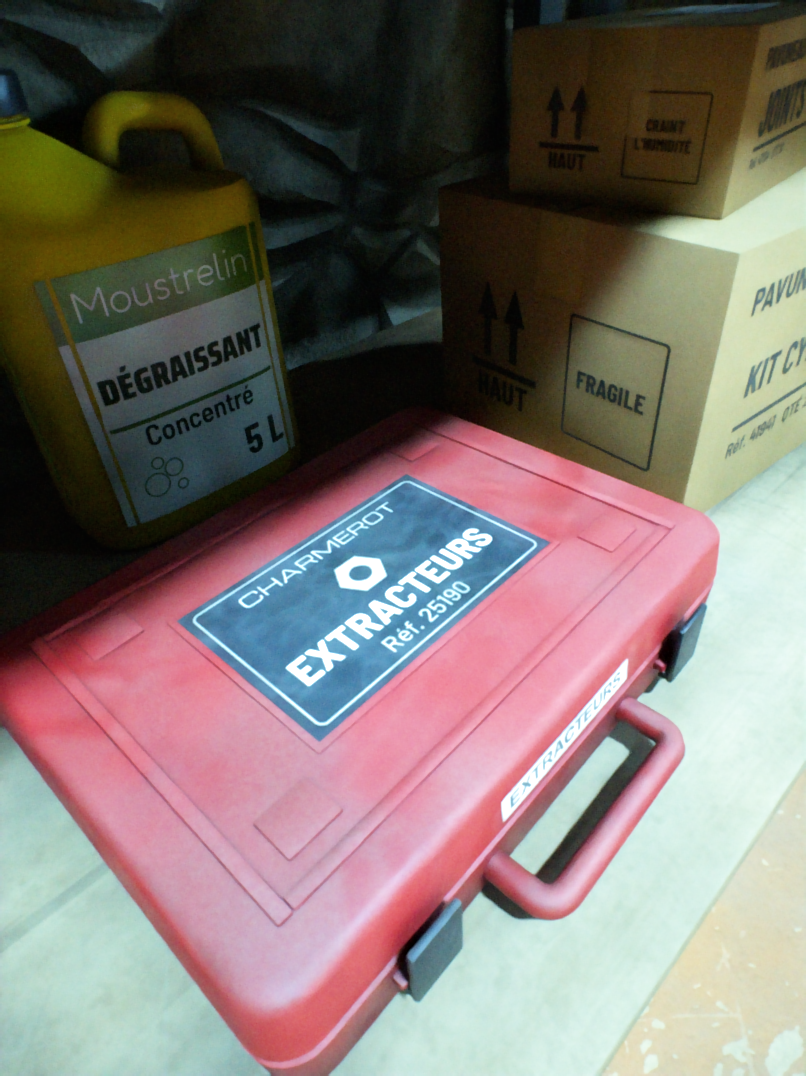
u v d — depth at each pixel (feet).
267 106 2.157
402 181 2.635
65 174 1.331
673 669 1.230
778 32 1.297
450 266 1.902
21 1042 0.931
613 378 1.630
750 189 1.492
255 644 1.111
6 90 1.262
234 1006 0.733
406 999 0.946
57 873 1.110
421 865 0.832
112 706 1.034
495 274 1.783
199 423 1.673
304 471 1.507
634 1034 1.449
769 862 1.708
